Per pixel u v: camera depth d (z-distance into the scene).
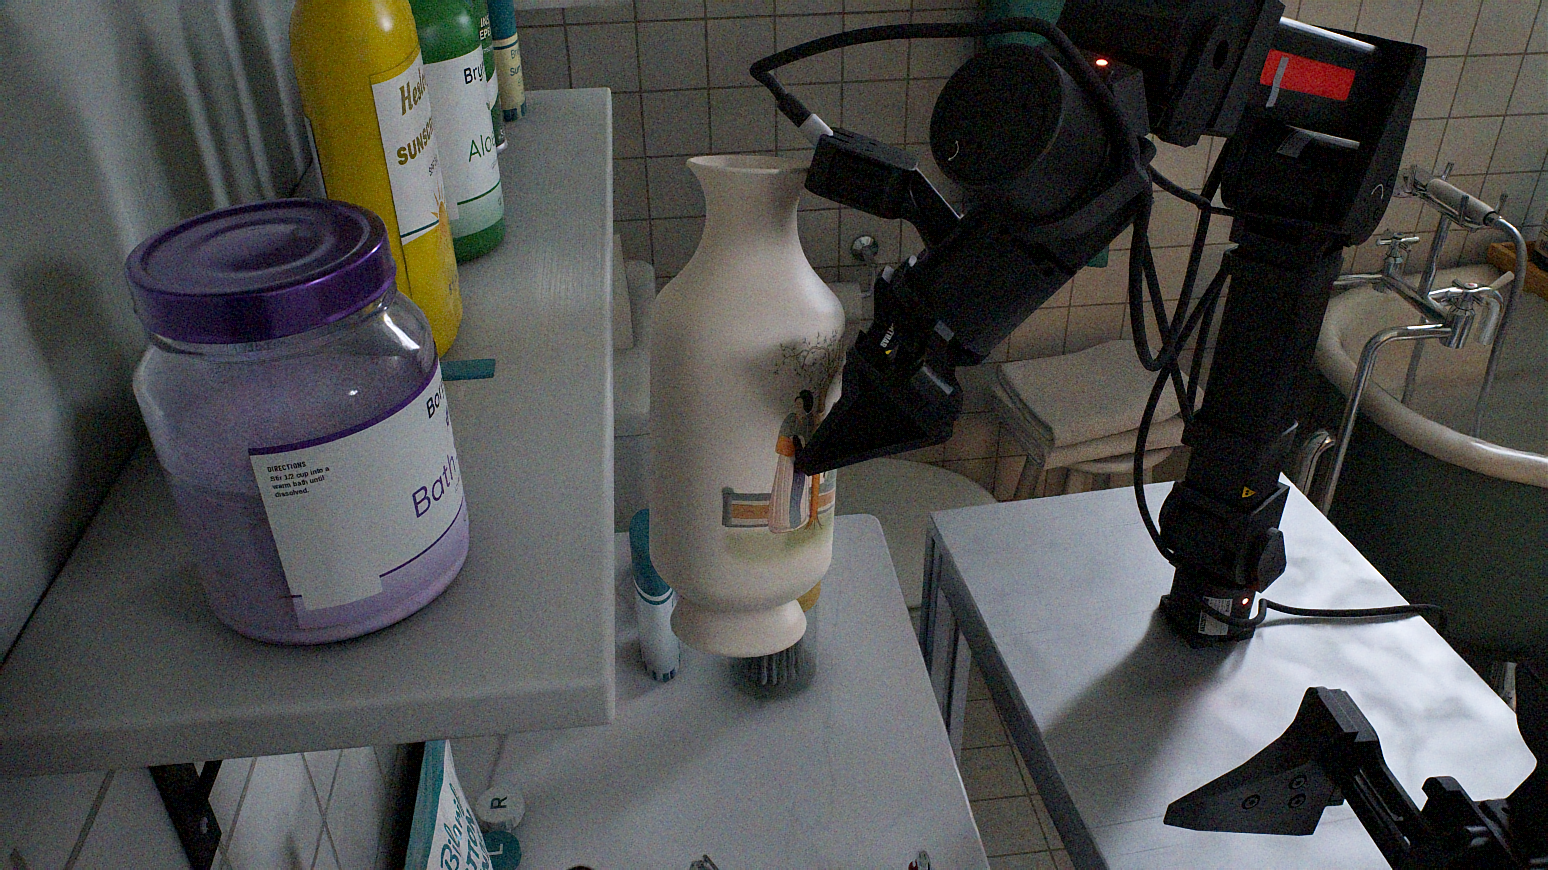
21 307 0.393
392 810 0.835
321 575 0.349
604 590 0.390
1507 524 1.708
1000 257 0.541
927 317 0.570
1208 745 0.827
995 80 0.485
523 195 0.689
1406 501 1.802
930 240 0.558
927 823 0.809
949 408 0.521
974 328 0.557
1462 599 1.824
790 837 0.800
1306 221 0.702
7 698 0.350
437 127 0.565
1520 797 0.430
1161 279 2.166
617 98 1.876
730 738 0.876
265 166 0.659
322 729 0.351
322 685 0.354
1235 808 0.465
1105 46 0.523
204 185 0.566
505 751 0.868
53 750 0.344
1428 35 1.973
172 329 0.314
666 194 1.970
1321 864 0.743
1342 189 0.702
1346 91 0.657
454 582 0.394
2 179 0.387
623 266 1.559
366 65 0.443
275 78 0.688
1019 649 0.912
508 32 0.778
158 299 0.310
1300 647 0.909
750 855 0.789
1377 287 1.832
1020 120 0.474
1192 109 0.518
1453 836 0.425
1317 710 0.472
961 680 1.131
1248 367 0.779
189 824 0.484
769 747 0.868
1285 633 0.923
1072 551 1.013
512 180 0.710
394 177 0.468
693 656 0.950
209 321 0.310
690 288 0.578
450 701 0.351
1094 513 1.058
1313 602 0.953
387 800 0.824
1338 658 0.898
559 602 0.384
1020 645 0.916
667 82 1.871
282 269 0.323
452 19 0.552
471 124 0.577
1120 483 2.411
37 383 0.400
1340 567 0.990
